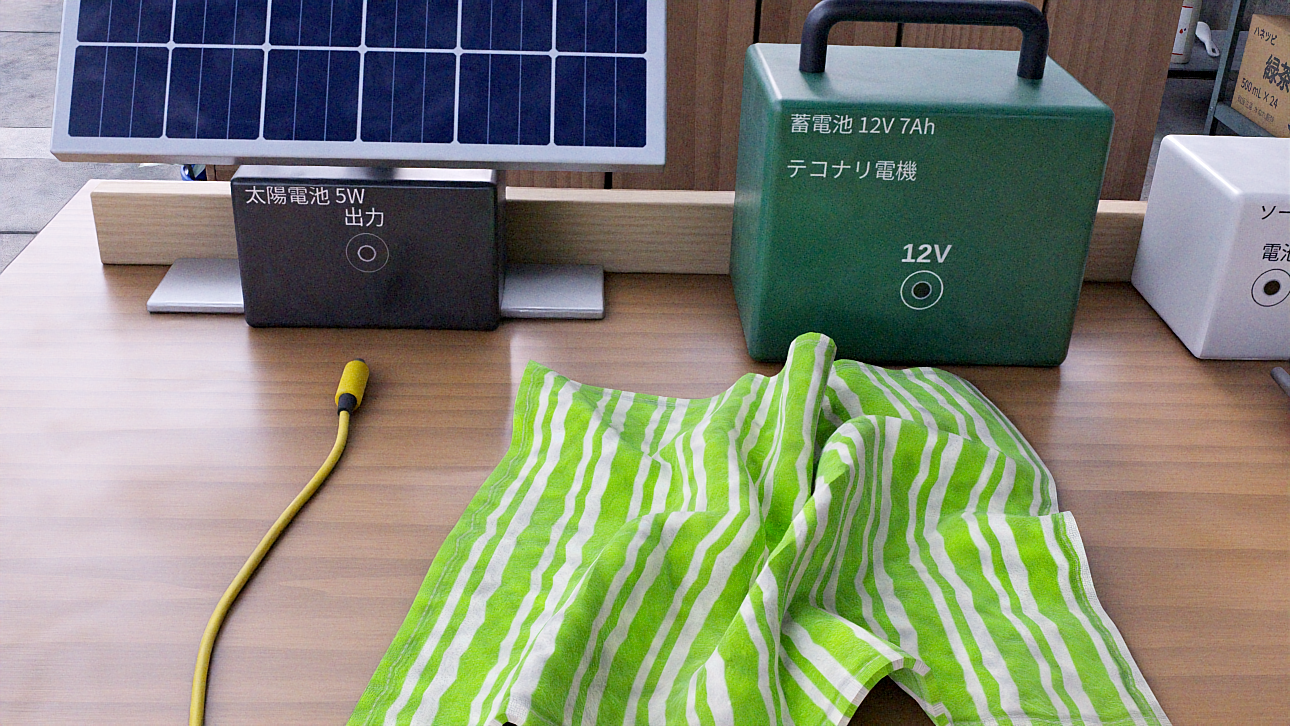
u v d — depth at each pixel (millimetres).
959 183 568
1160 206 664
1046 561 458
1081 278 593
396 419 553
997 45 1057
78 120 574
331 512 491
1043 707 403
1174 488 527
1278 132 3021
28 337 606
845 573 455
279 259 605
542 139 583
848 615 442
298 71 583
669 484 499
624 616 420
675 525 453
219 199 665
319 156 577
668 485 498
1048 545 458
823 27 579
